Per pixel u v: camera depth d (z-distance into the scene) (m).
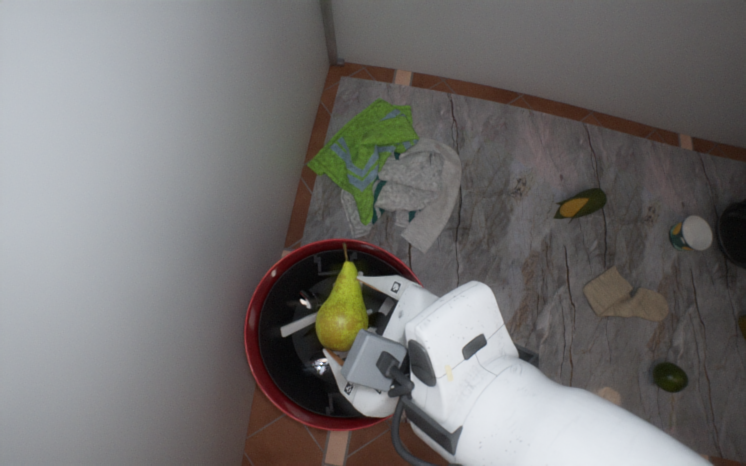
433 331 0.214
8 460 0.207
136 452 0.345
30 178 0.196
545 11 0.689
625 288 0.812
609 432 0.158
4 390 0.197
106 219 0.273
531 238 0.874
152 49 0.286
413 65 0.964
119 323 0.305
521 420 0.187
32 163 0.196
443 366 0.214
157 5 0.277
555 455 0.161
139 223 0.320
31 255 0.205
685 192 0.906
